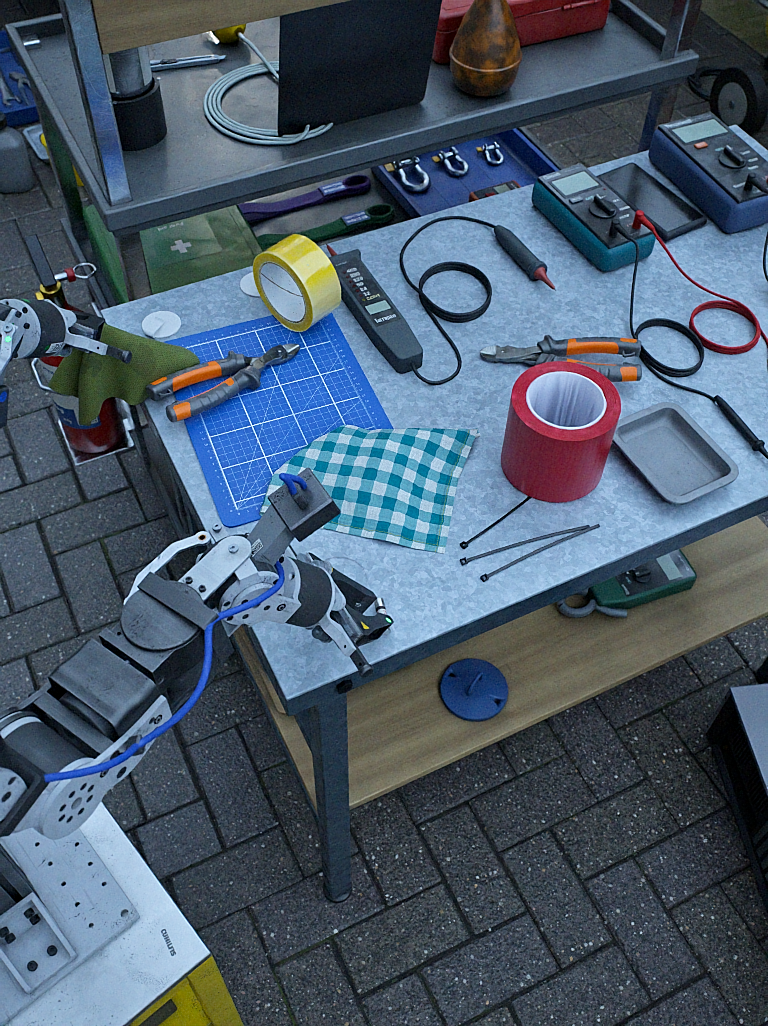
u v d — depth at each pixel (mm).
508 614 1042
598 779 1752
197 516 1090
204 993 1209
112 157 1215
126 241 1310
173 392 1185
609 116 3011
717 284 1322
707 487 1086
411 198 1895
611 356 1237
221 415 1162
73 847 1181
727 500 1104
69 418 1766
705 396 1198
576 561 1052
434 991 1543
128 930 1136
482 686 1533
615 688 1859
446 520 1079
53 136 1647
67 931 1124
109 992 1097
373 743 1490
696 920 1612
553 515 1087
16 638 1901
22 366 2334
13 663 1869
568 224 1349
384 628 977
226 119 1420
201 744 1777
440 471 1115
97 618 1930
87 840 1187
